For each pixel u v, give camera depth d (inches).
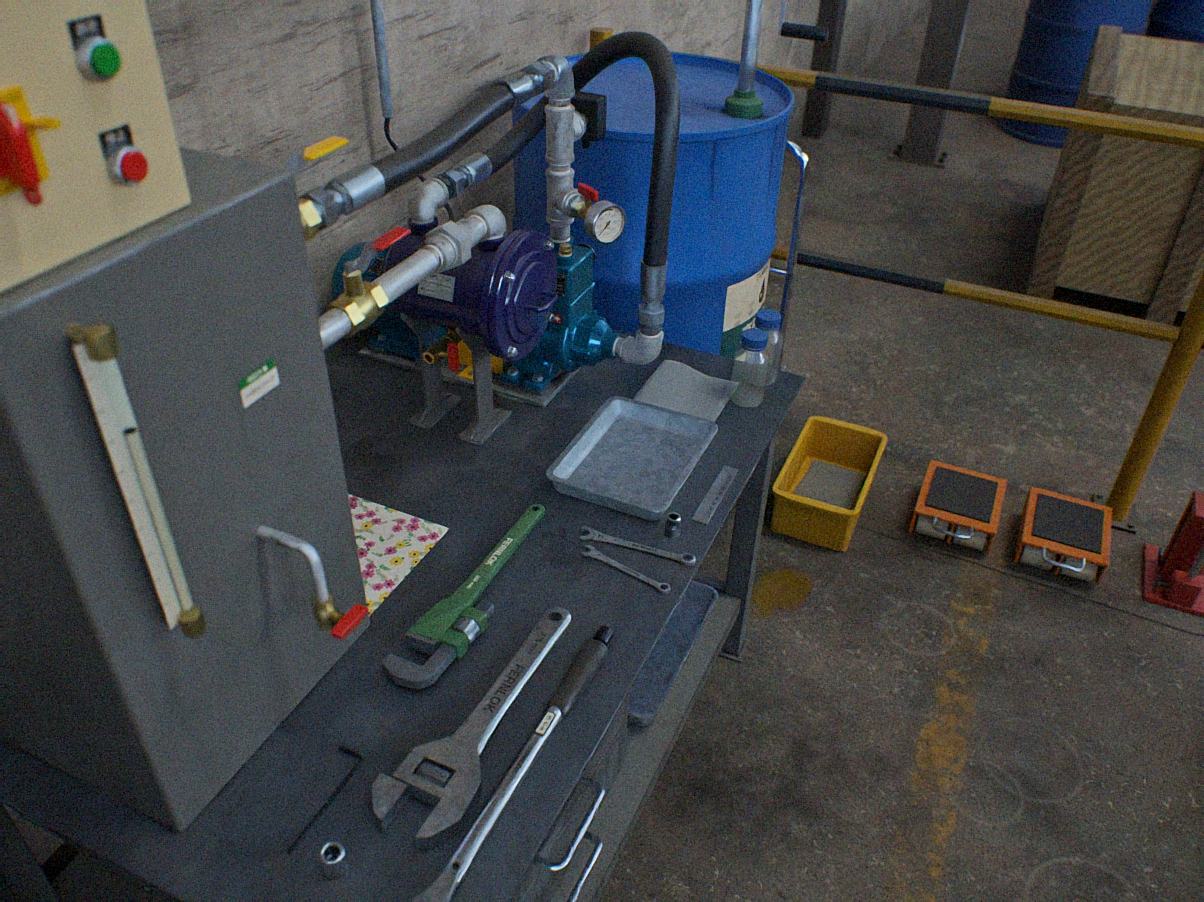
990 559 95.83
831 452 106.83
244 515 38.17
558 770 42.96
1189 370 89.58
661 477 60.05
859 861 69.40
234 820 40.57
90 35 27.40
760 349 64.55
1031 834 71.38
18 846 54.15
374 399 66.69
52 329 28.02
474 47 81.32
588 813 45.78
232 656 39.85
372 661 47.79
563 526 56.34
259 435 37.71
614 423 64.70
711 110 76.03
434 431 63.77
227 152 59.61
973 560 95.66
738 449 62.89
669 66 56.14
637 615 50.72
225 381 35.18
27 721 40.59
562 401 67.00
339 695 46.04
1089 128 82.53
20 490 29.53
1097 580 91.43
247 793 41.63
